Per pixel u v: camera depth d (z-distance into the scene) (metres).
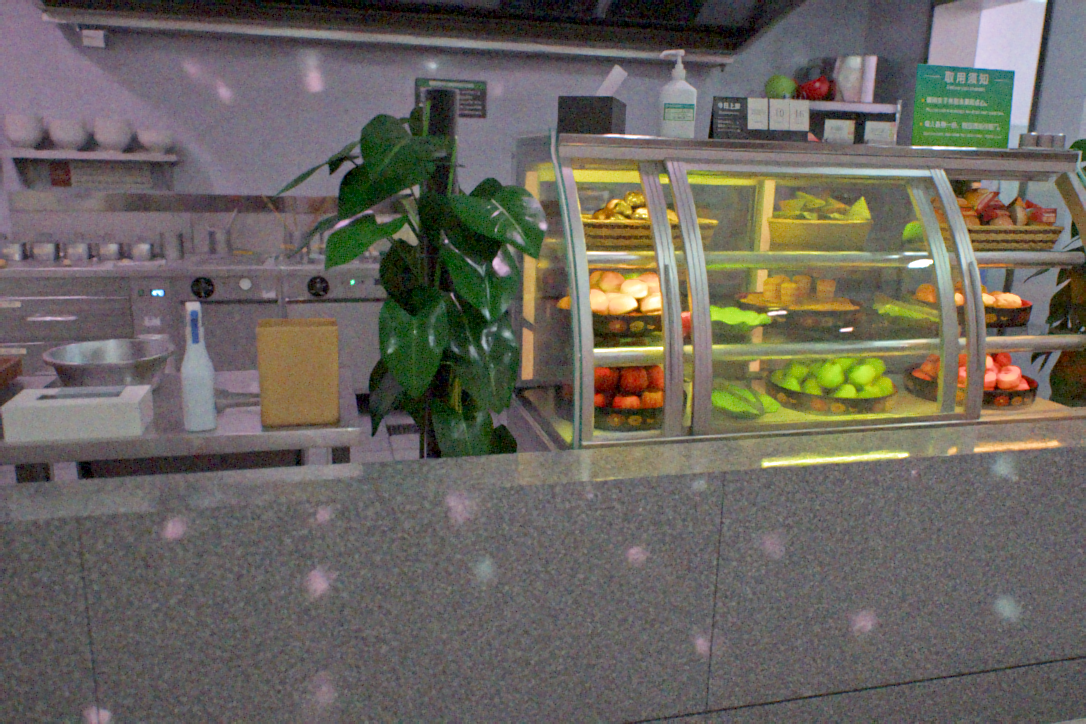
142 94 4.519
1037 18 6.094
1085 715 2.137
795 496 1.767
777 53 5.352
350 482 1.595
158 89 4.533
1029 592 1.994
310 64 4.691
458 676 1.665
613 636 1.734
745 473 1.724
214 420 1.709
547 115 5.080
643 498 1.678
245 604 1.524
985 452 1.868
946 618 1.948
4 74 4.343
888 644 1.922
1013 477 1.903
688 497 1.703
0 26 4.292
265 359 1.700
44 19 4.137
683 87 2.094
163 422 1.750
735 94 5.344
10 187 4.464
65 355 1.991
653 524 1.697
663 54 2.095
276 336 1.698
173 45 4.504
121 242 4.336
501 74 4.959
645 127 5.247
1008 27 6.052
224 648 1.533
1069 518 1.973
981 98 2.302
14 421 1.599
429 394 1.937
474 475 1.648
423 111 1.817
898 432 1.997
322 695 1.602
